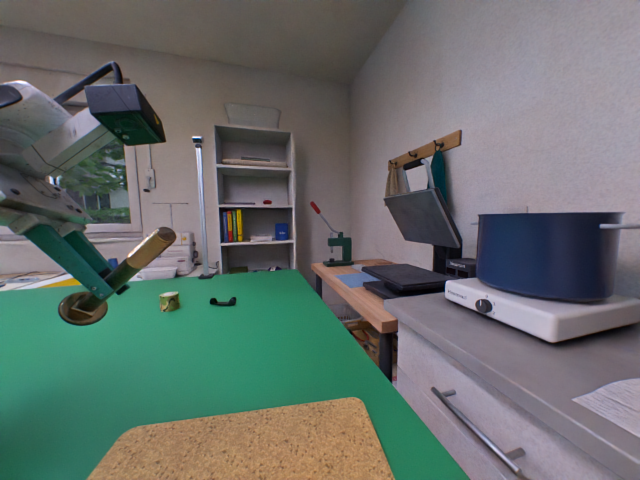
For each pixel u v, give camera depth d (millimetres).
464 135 1044
